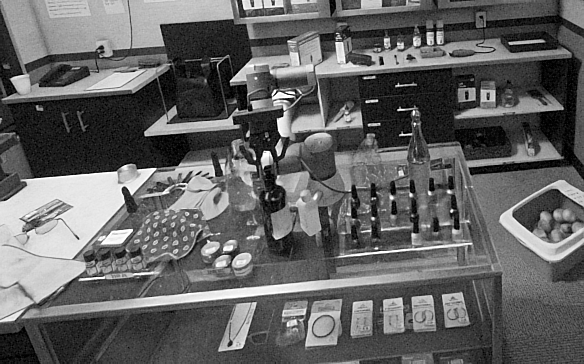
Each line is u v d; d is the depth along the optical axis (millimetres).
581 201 2343
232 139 3056
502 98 2736
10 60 2567
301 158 1231
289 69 1184
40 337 993
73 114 2496
